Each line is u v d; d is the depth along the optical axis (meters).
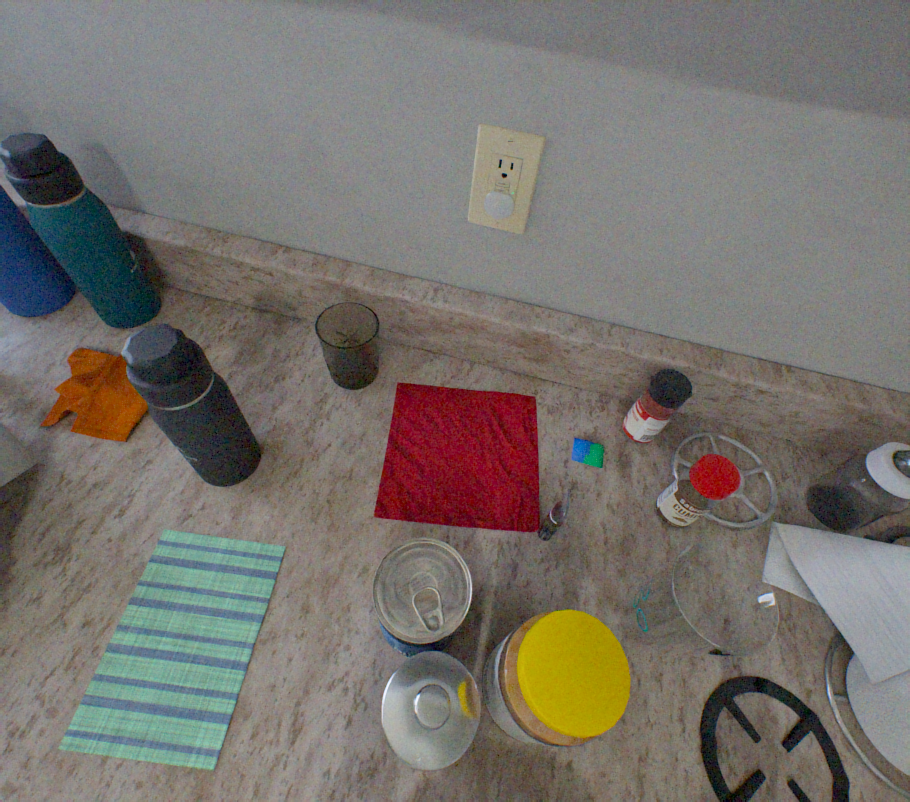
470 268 0.628
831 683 0.494
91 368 0.632
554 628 0.335
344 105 0.498
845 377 0.620
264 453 0.593
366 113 0.499
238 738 0.430
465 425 0.641
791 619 0.533
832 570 0.512
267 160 0.572
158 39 0.490
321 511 0.557
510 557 0.546
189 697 0.443
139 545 0.518
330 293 0.661
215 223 0.674
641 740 0.456
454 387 0.678
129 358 0.396
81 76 0.544
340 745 0.434
